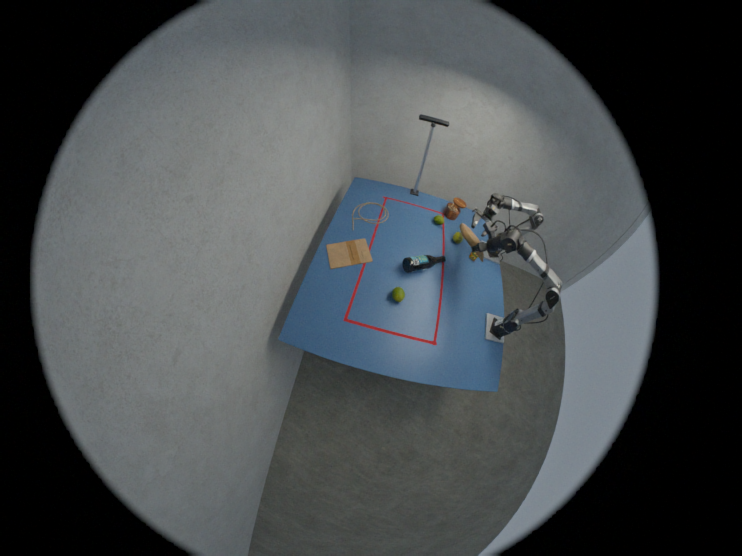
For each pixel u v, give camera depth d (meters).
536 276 1.818
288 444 1.157
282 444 1.153
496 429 1.036
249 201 0.491
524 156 0.762
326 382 1.438
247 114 0.317
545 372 1.188
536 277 1.810
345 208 1.059
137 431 0.116
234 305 0.545
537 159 0.694
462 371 0.636
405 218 1.018
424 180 1.471
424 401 1.315
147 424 0.158
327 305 0.796
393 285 0.830
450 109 0.785
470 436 1.070
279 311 0.911
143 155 0.127
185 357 0.340
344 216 1.029
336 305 0.795
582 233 0.802
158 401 0.221
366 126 1.158
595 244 0.697
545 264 0.363
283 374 1.135
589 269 0.990
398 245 0.929
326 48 0.379
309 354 1.551
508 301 1.684
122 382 0.130
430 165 1.307
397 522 0.610
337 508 0.783
